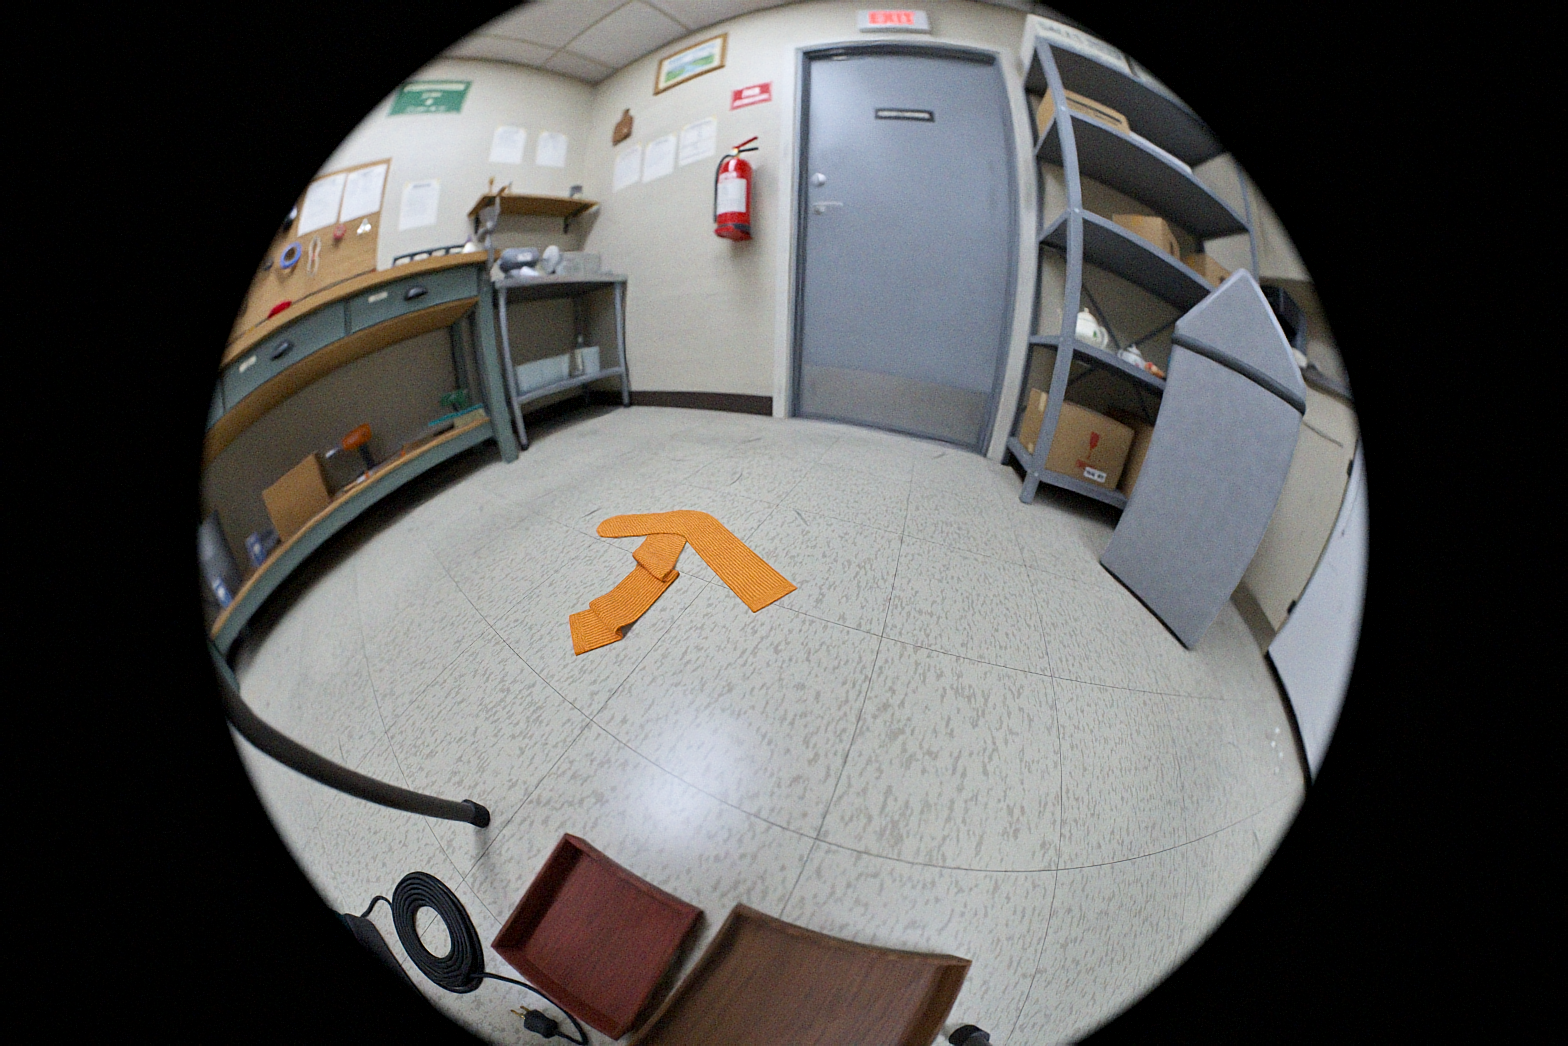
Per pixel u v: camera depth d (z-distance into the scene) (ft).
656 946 0.415
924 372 4.015
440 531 2.190
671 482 2.982
